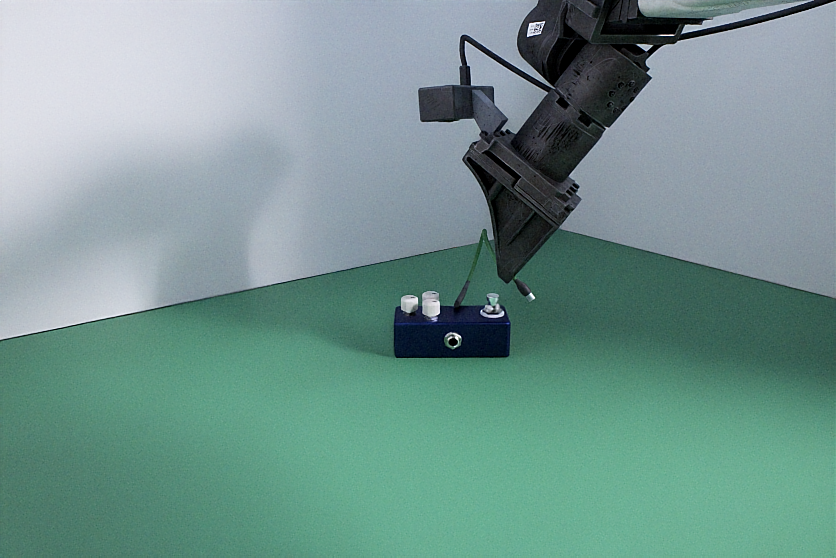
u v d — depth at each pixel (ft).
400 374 1.737
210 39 2.128
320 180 2.515
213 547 1.104
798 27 2.205
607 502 1.205
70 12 1.880
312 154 2.464
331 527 1.148
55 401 1.619
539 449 1.378
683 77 2.604
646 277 2.543
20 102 1.869
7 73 1.832
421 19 2.584
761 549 1.083
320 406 1.573
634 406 1.552
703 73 2.528
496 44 2.847
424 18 2.591
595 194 3.123
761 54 2.326
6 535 1.143
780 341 1.919
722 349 1.868
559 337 1.969
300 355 1.866
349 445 1.403
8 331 2.016
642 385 1.657
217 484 1.275
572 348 1.888
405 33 2.558
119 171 2.075
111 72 1.984
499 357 1.834
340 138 2.516
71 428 1.491
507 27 2.857
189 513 1.191
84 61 1.934
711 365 1.766
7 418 1.541
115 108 2.018
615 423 1.478
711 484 1.255
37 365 1.828
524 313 2.173
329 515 1.179
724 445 1.385
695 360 1.798
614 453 1.360
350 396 1.620
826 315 2.119
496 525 1.147
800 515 1.165
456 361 1.812
